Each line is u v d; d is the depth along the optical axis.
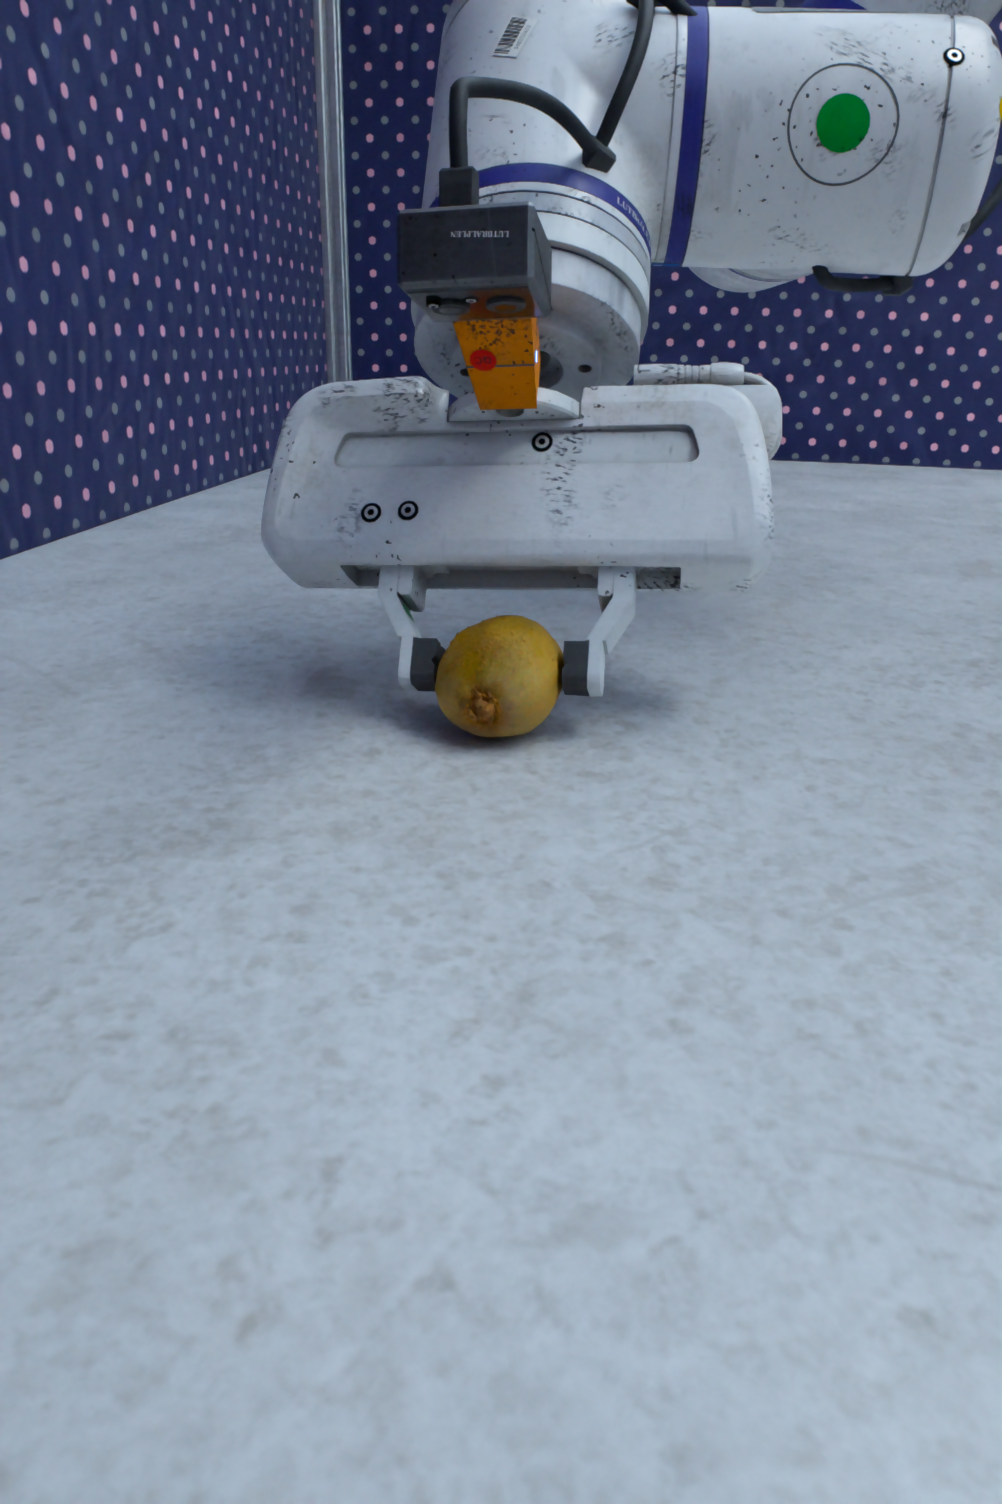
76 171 0.703
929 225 0.382
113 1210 0.164
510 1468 0.126
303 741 0.361
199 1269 0.154
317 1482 0.124
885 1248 0.159
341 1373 0.138
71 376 0.721
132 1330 0.144
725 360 1.286
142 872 0.270
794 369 1.278
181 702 0.398
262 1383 0.137
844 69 0.356
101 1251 0.156
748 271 0.476
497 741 0.364
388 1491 0.123
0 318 0.632
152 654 0.458
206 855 0.280
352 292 1.315
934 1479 0.125
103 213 0.744
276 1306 0.148
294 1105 0.189
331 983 0.225
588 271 0.354
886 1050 0.206
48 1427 0.130
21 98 0.631
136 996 0.219
